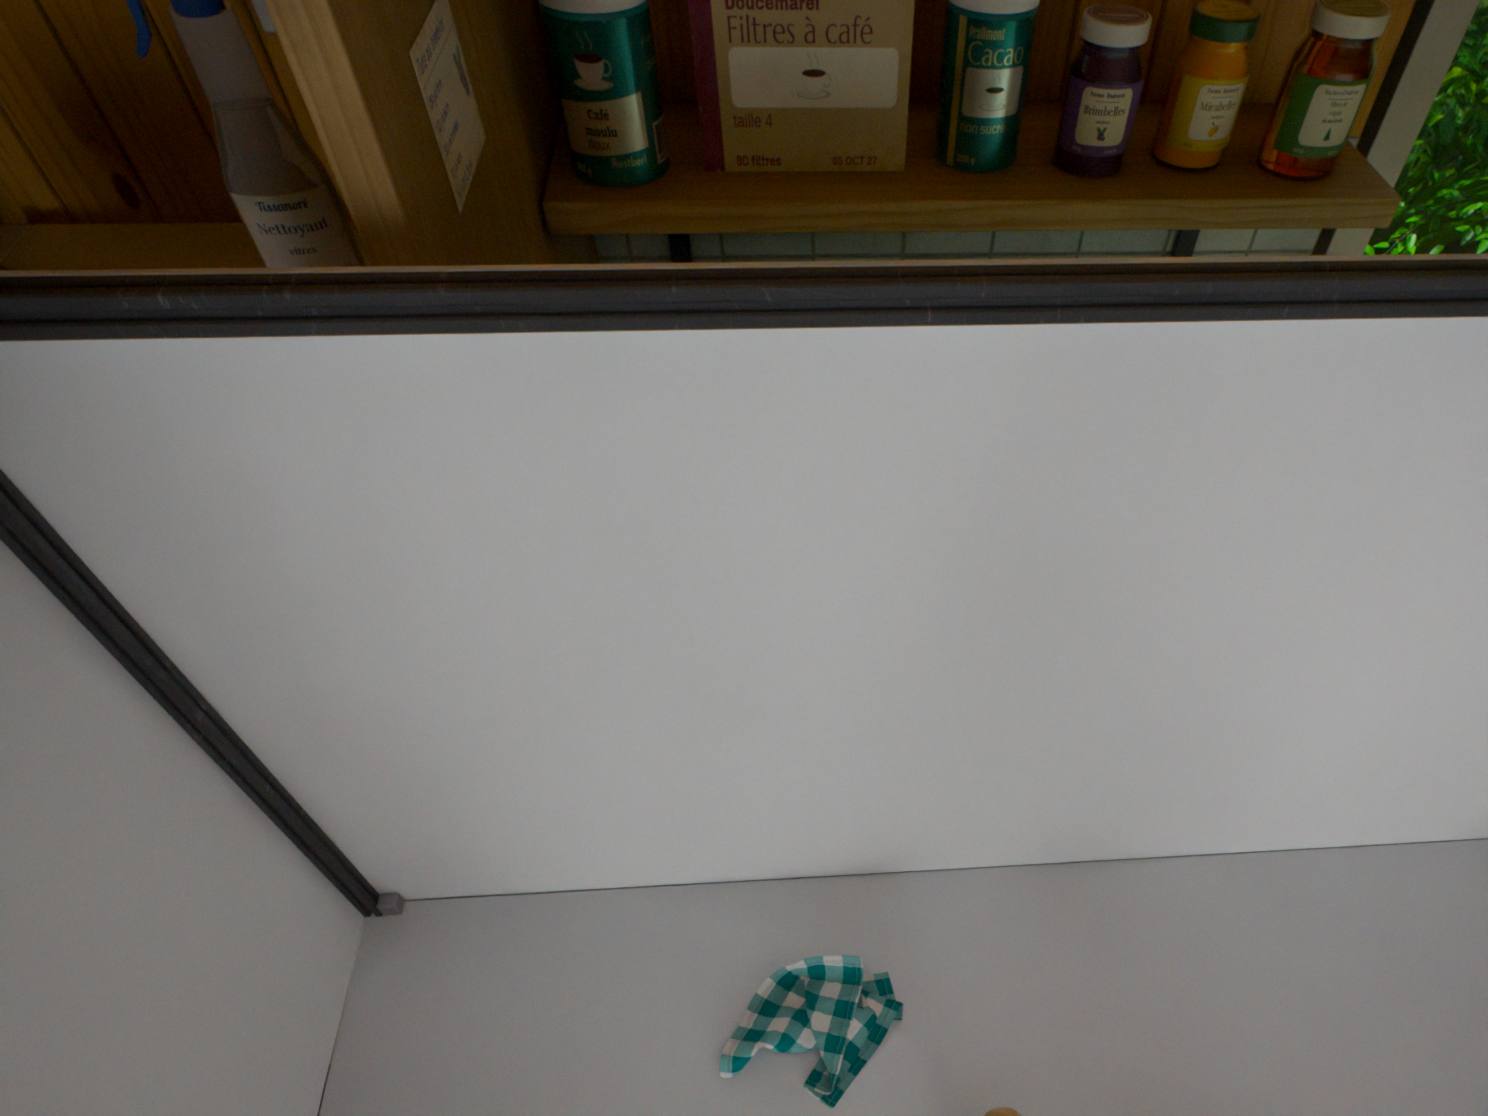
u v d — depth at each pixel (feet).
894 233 3.217
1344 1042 2.781
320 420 1.565
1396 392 1.682
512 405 1.569
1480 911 3.048
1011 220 2.566
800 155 2.557
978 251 3.287
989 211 2.542
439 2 1.757
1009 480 1.779
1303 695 2.432
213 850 2.199
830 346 1.525
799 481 1.743
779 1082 2.672
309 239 2.365
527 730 2.302
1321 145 2.553
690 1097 2.642
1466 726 2.615
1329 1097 2.685
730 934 2.935
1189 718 2.478
